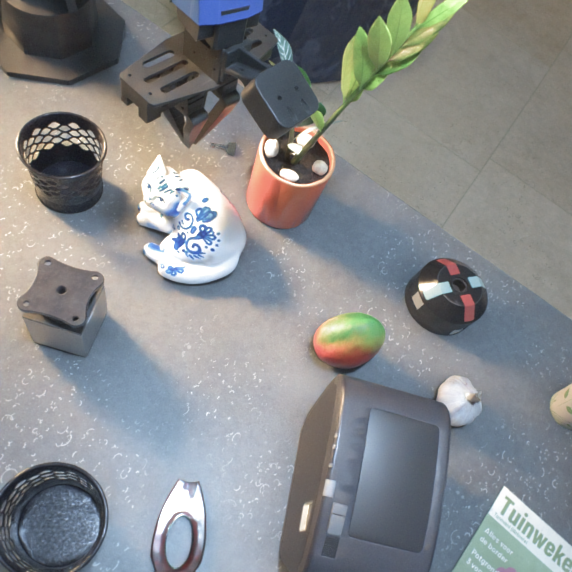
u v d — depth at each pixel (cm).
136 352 64.7
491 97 221.9
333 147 191.0
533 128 219.5
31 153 67.7
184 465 60.4
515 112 221.3
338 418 52.3
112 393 62.0
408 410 54.1
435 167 197.8
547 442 71.8
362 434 52.0
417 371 72.0
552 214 200.7
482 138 210.0
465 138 207.9
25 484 56.1
